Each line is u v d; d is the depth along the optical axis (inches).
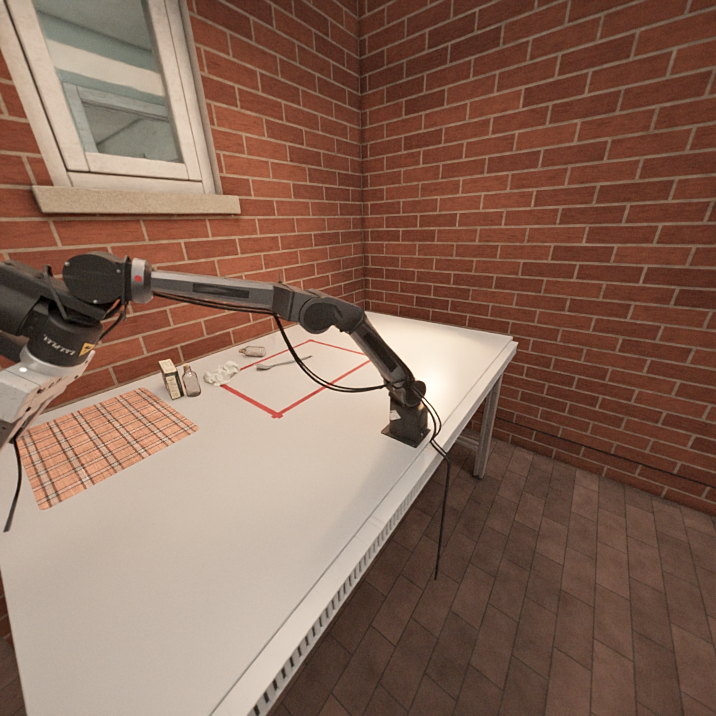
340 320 19.36
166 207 40.03
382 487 22.34
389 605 41.86
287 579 16.74
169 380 33.74
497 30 47.97
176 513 20.85
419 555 47.99
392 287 75.93
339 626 39.85
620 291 49.73
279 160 52.81
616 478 59.70
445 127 56.92
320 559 17.68
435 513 54.79
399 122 61.57
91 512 21.14
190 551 18.36
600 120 44.53
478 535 50.72
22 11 29.14
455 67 52.87
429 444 26.65
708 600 41.23
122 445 27.52
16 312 12.69
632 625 38.98
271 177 52.32
